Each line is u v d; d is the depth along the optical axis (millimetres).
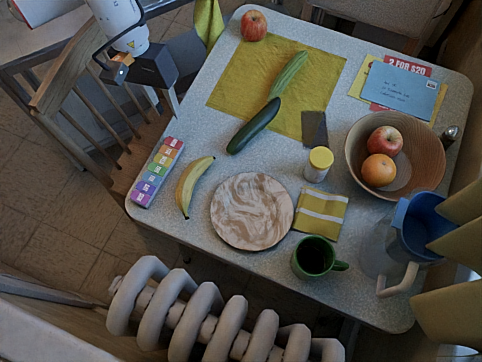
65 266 1601
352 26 2081
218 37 1116
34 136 1826
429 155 913
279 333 900
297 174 943
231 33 1105
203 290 695
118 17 692
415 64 1062
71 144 1013
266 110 964
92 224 1668
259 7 1142
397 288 659
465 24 1603
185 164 952
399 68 1052
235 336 663
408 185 919
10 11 1140
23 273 1558
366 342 1212
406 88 1029
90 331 891
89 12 1166
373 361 1087
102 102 1603
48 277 1584
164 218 901
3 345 429
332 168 950
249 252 872
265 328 661
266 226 889
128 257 1616
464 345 571
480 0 1521
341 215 884
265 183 919
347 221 900
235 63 1064
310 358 1475
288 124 994
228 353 654
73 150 1031
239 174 924
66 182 1740
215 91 1030
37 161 1778
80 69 982
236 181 919
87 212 1688
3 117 1864
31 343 430
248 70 1056
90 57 1001
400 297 837
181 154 962
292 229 892
